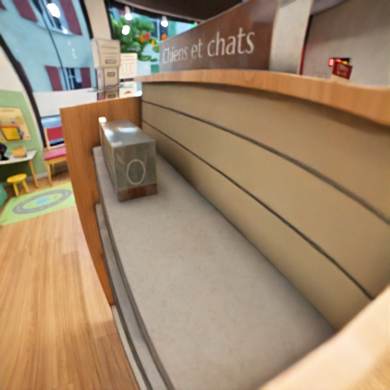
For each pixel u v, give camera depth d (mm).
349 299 249
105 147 591
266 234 371
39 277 1651
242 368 239
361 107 152
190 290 328
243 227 426
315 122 232
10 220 2266
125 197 505
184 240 414
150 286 328
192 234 429
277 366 240
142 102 827
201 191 543
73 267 1798
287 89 214
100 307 1526
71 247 1994
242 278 351
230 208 449
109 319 1458
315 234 281
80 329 1353
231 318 294
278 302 318
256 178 358
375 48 2983
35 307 1416
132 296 320
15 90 2504
